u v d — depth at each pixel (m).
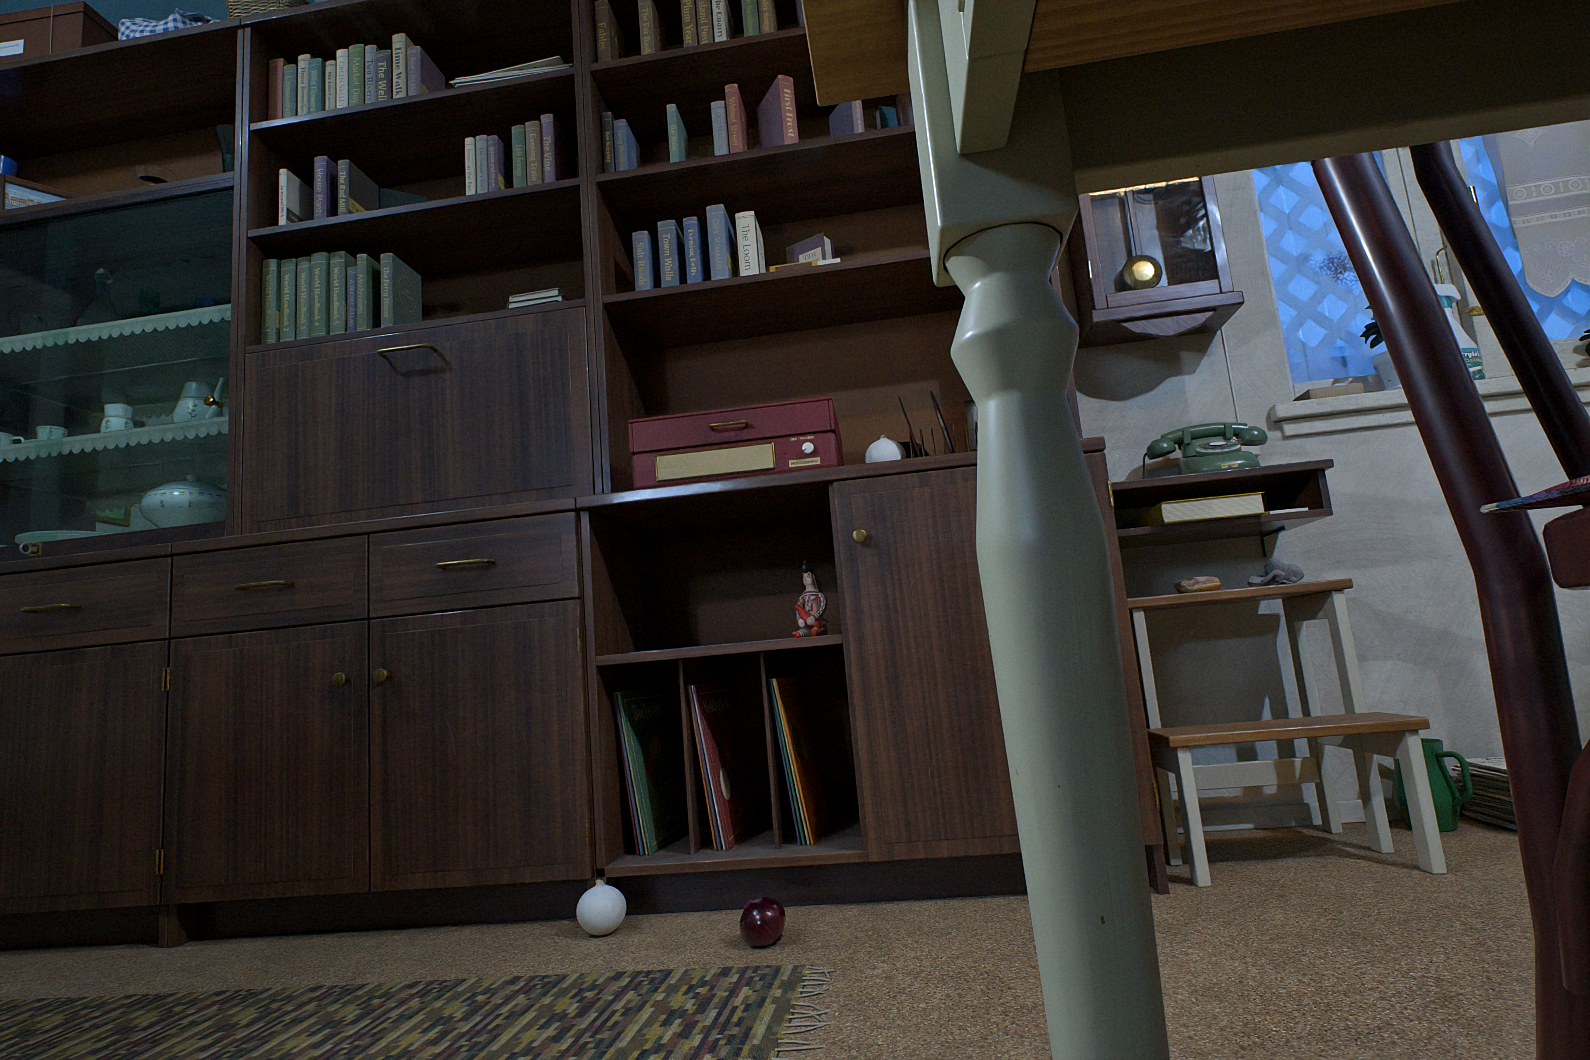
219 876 1.613
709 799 1.612
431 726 1.603
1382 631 1.862
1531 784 0.455
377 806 1.594
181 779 1.653
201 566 1.719
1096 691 0.312
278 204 2.137
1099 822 0.306
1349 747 1.622
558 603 1.608
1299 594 1.684
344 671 1.642
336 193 2.113
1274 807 1.827
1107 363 2.030
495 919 1.602
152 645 1.706
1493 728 1.806
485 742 1.584
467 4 2.093
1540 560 0.461
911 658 1.506
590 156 1.924
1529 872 0.458
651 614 1.992
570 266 2.227
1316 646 1.875
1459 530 0.489
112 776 1.673
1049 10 0.270
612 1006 1.118
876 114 2.047
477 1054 1.004
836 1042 0.963
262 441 1.922
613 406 1.873
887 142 1.866
